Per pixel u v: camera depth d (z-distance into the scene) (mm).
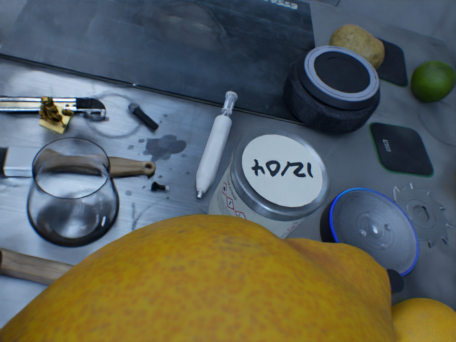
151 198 463
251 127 568
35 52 524
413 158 621
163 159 497
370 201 514
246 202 374
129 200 454
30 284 378
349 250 74
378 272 74
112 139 493
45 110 456
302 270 56
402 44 809
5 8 565
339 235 472
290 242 75
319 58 578
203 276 52
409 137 647
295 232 490
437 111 713
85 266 60
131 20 611
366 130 632
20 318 57
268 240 62
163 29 619
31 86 504
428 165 622
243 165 377
